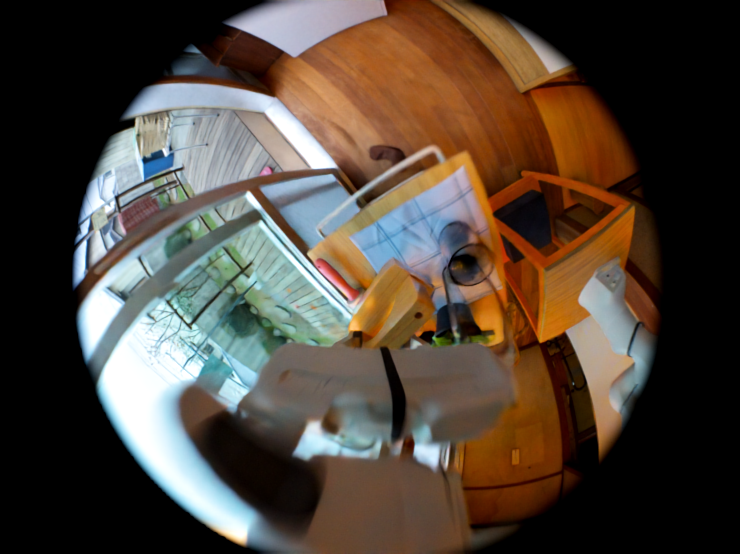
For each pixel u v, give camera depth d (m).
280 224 0.372
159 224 0.109
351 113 0.563
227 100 0.264
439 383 0.086
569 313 0.256
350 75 0.398
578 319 0.253
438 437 0.059
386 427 0.067
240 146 0.706
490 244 0.236
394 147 0.660
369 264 0.330
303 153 0.744
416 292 0.134
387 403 0.064
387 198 0.237
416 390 0.083
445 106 0.443
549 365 0.982
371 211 0.258
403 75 0.368
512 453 0.567
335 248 0.323
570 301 0.234
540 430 0.546
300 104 0.529
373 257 0.316
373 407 0.068
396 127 0.585
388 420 0.066
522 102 0.244
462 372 0.088
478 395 0.059
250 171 0.849
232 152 0.735
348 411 0.069
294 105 0.532
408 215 0.247
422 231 0.259
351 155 0.729
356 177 0.810
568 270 0.195
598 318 0.130
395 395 0.066
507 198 0.546
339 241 0.310
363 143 0.673
